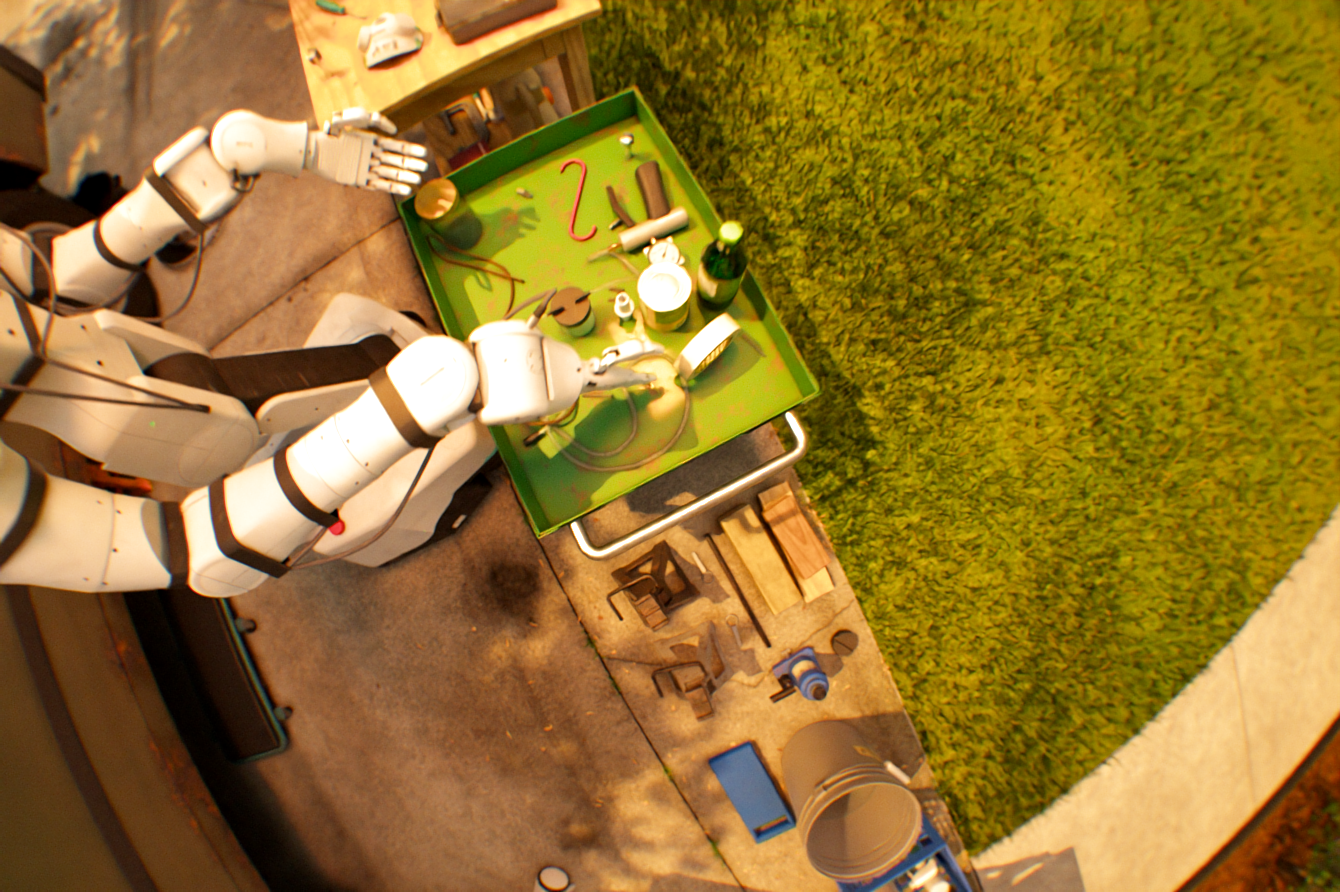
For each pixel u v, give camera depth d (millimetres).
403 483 956
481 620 1309
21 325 282
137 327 463
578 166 781
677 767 1281
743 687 1297
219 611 1218
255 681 1215
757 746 1285
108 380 359
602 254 770
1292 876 1086
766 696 1295
